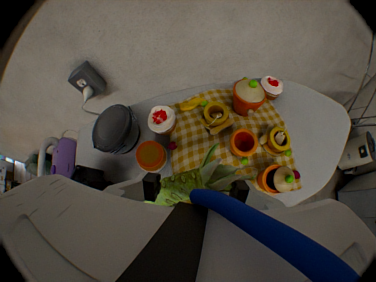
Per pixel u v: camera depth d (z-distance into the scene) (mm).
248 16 202
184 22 221
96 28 159
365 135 402
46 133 419
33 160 437
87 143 326
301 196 210
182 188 95
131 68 325
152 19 195
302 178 222
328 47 212
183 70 387
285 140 224
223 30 253
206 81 458
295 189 217
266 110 284
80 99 355
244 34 264
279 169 191
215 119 248
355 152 540
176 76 407
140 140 300
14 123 191
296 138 252
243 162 225
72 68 226
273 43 284
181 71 390
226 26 240
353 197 468
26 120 250
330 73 366
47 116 328
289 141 215
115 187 65
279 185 181
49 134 440
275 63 375
